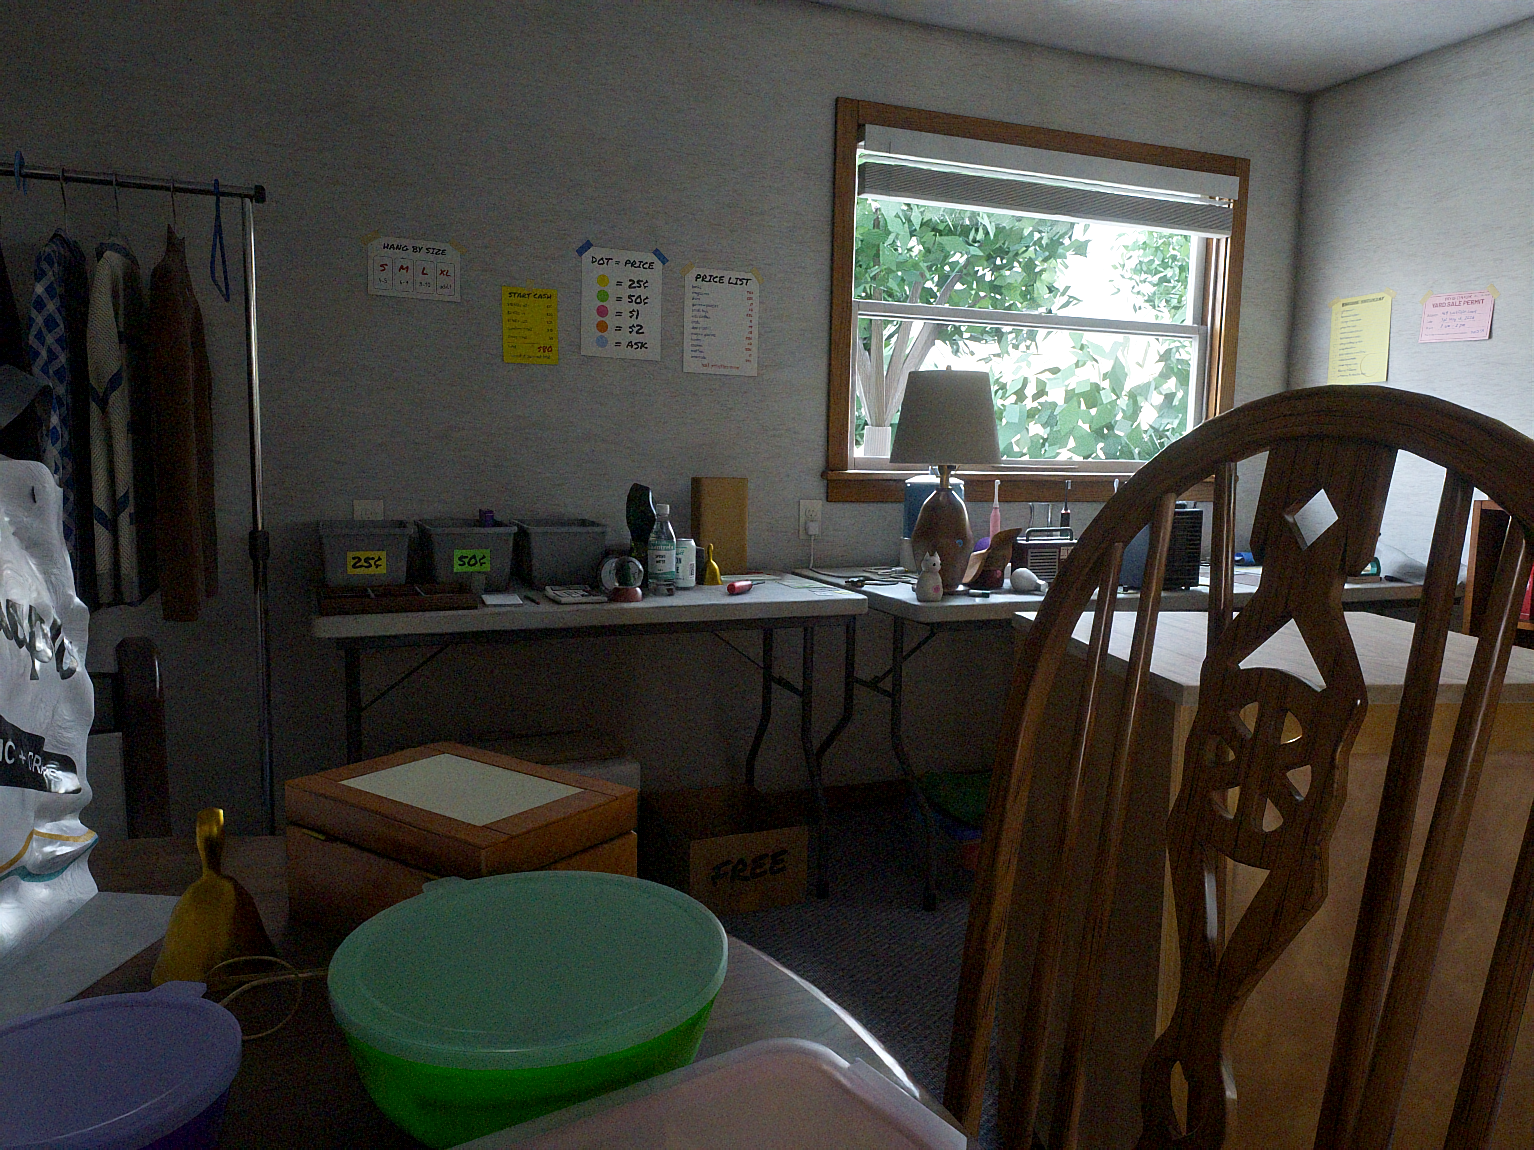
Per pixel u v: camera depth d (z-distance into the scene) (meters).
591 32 2.786
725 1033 0.613
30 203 2.384
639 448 2.954
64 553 0.794
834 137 3.065
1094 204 3.373
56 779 0.743
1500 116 3.103
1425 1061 1.284
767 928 2.486
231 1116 0.531
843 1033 0.615
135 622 2.549
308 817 0.729
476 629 2.223
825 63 3.031
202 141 2.492
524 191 2.768
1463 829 0.513
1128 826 1.295
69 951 0.693
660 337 2.938
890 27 3.092
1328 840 0.578
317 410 2.644
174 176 2.479
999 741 0.833
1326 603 0.595
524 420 2.831
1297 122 3.682
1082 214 3.358
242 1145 0.509
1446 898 0.516
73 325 2.113
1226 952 0.617
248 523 2.615
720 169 2.952
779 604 2.471
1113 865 0.721
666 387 2.964
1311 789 0.584
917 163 3.153
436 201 2.692
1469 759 0.511
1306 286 3.714
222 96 2.497
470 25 2.677
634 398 2.934
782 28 2.974
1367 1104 0.530
